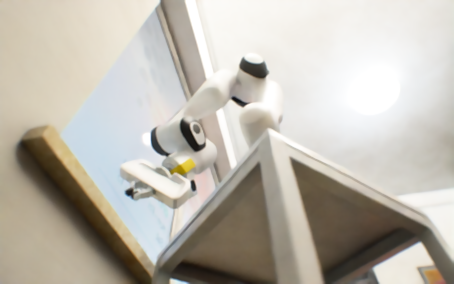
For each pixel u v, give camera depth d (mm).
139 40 1448
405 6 2542
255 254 626
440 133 3454
